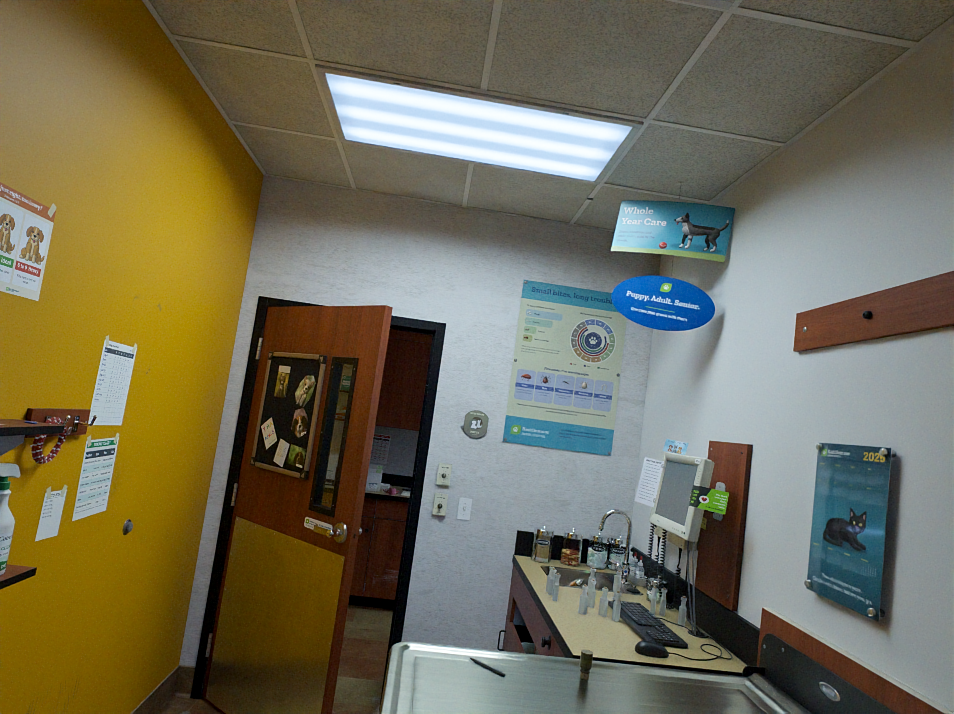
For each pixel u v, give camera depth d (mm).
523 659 1767
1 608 1633
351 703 3197
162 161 2160
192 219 2473
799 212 2106
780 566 1929
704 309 2563
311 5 1811
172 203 2281
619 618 2332
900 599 1444
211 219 2664
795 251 2097
